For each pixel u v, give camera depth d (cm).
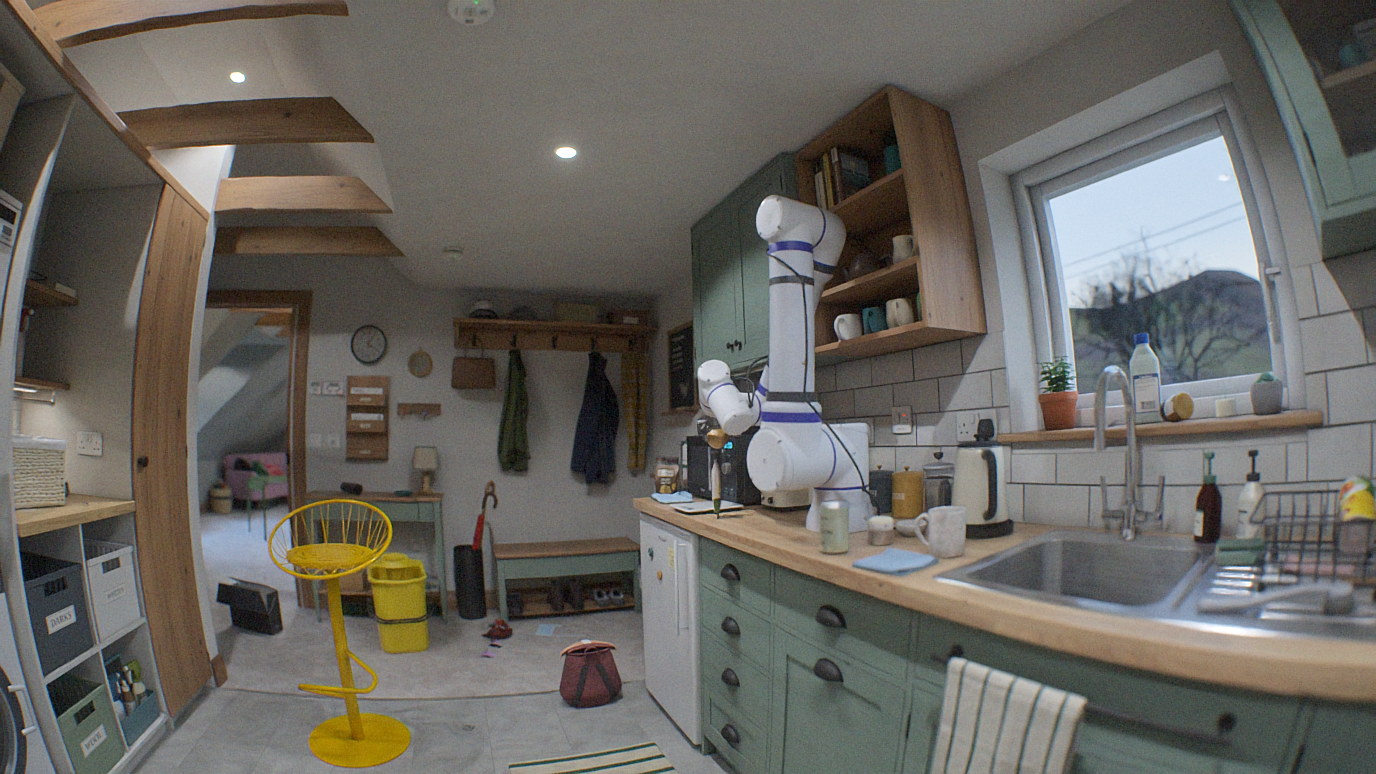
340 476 299.0
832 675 101.5
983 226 133.3
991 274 131.6
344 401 305.5
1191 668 34.9
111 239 120.3
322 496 267.4
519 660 245.3
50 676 55.5
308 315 298.2
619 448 374.4
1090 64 93.0
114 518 113.4
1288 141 49.6
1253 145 65.3
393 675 208.2
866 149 166.6
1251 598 36.1
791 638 119.9
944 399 147.3
